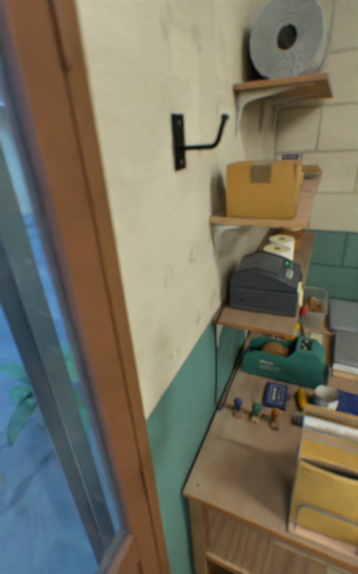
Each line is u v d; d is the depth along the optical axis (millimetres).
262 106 1195
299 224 731
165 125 554
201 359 922
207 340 952
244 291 959
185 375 814
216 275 951
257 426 1064
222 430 1058
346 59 1342
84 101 372
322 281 1795
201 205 763
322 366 1134
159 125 536
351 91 1381
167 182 588
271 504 842
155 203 557
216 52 725
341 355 1284
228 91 836
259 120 1205
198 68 648
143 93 480
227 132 872
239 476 915
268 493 868
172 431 780
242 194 763
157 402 675
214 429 1064
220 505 848
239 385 1238
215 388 1042
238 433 1044
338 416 741
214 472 930
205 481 908
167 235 616
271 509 831
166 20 513
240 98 906
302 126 1512
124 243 485
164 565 855
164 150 562
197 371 901
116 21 405
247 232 1264
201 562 1055
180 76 581
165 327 663
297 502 754
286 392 1169
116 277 478
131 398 568
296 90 977
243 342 1490
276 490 874
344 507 691
